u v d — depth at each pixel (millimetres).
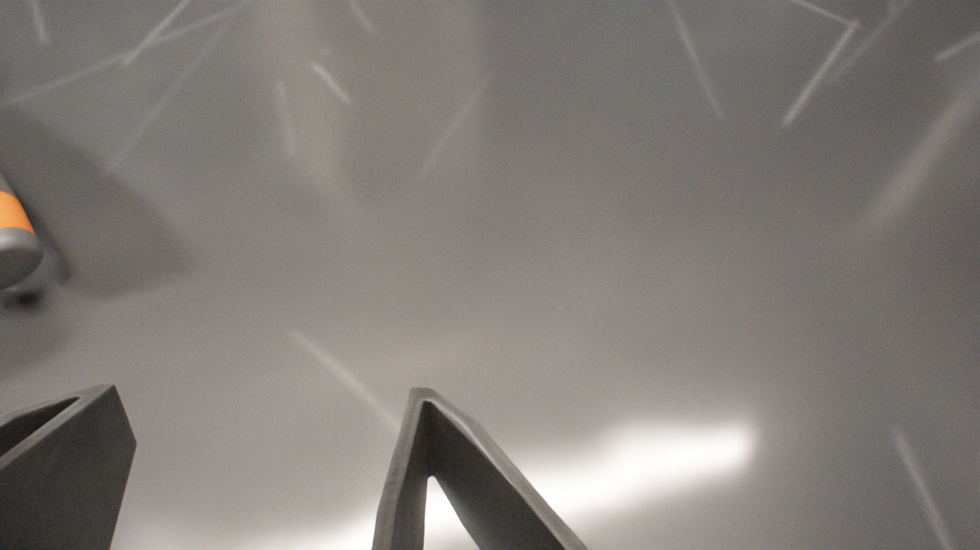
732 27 320
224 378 237
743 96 301
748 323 253
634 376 243
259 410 233
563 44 312
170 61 299
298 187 273
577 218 271
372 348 244
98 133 281
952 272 266
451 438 120
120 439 130
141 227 263
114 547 213
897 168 287
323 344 244
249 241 261
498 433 232
